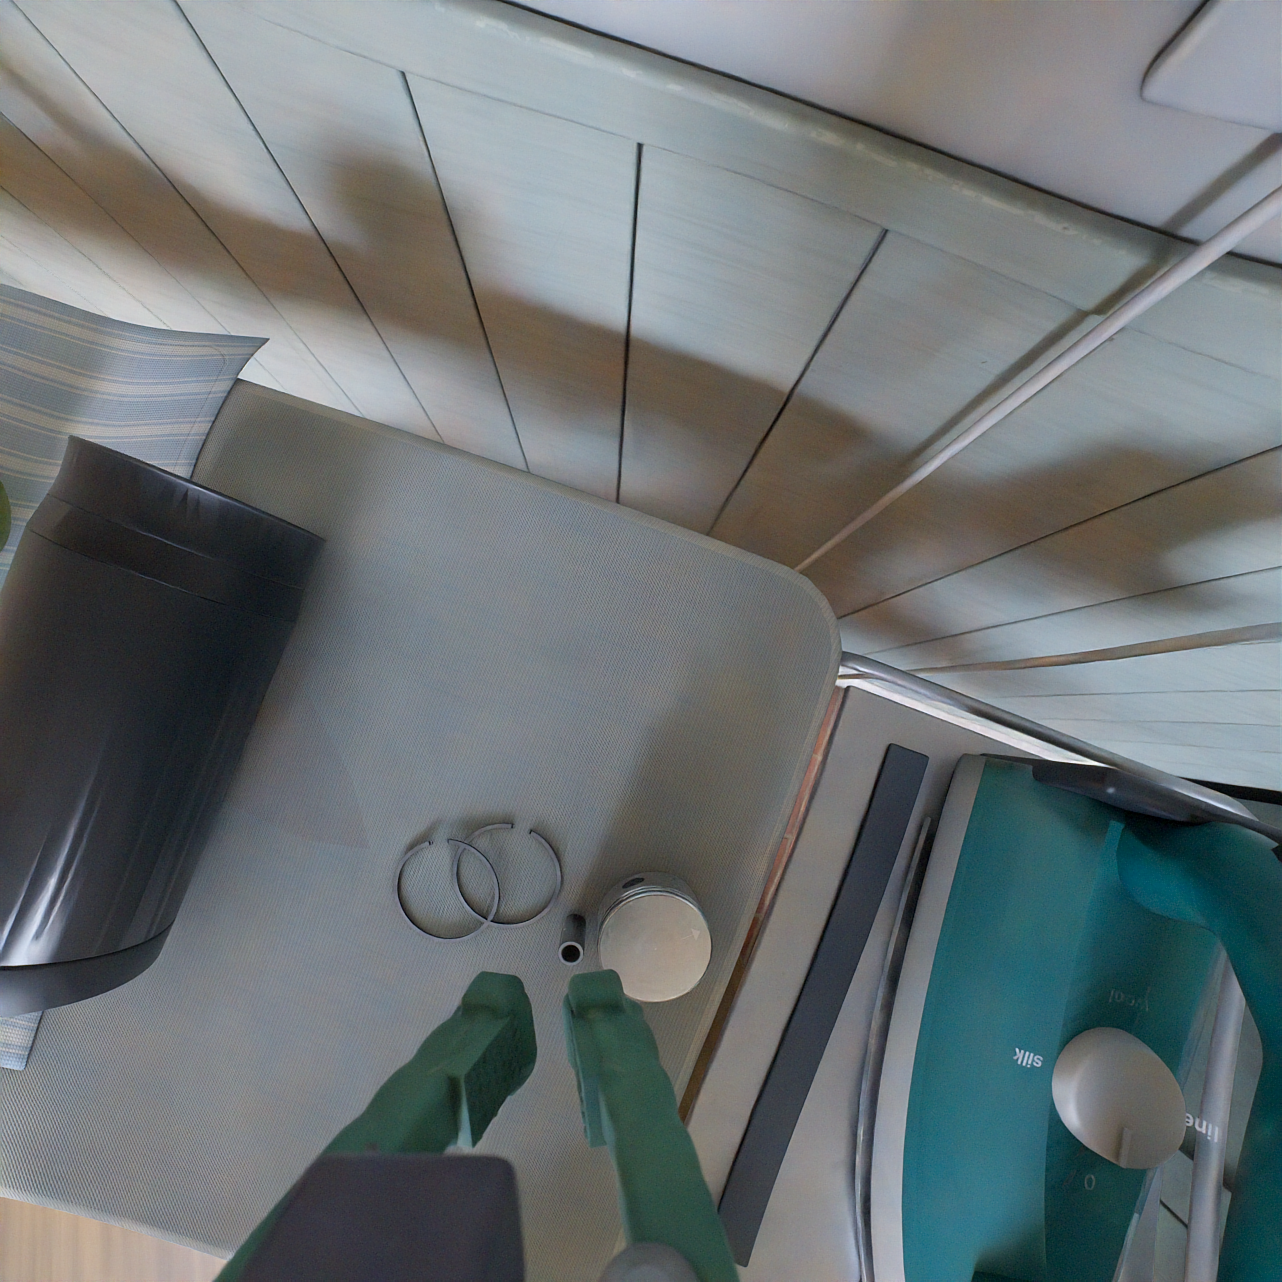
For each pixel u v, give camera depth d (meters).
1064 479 0.310
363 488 0.287
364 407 0.613
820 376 0.313
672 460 0.489
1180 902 0.192
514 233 0.283
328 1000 0.260
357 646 0.278
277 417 0.289
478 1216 0.073
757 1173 0.270
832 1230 0.271
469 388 0.485
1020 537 0.390
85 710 0.183
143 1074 0.254
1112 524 0.331
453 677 0.278
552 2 0.177
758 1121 0.273
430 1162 0.081
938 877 0.265
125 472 0.183
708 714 0.280
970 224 0.188
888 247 0.216
